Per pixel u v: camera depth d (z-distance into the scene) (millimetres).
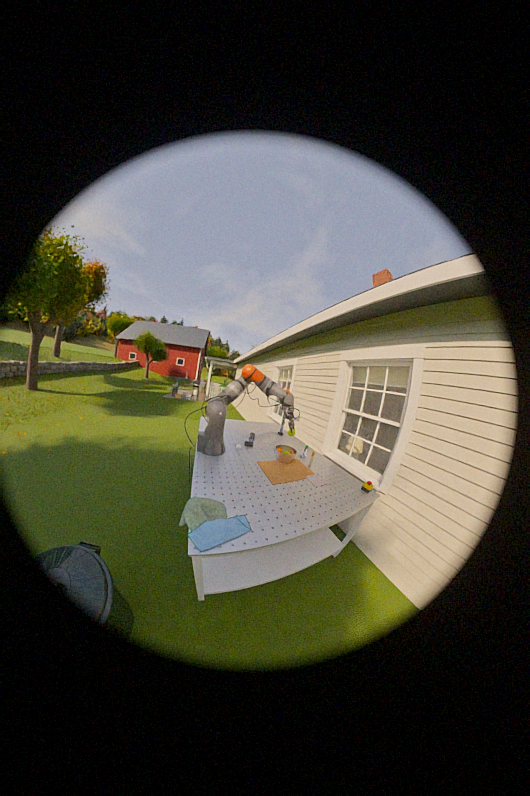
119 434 2367
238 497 713
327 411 1823
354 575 634
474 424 341
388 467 922
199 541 410
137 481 1439
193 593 511
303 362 2470
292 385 2714
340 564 773
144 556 655
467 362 391
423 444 686
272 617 405
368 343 1274
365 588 488
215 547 403
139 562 591
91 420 2459
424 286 471
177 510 1244
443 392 575
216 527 481
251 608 467
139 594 371
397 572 458
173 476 1769
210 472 892
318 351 2107
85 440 1723
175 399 7038
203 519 501
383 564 605
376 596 387
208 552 376
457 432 452
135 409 4124
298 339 2609
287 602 509
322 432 1858
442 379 582
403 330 879
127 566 517
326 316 1524
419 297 605
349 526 1107
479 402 317
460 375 448
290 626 334
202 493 688
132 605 282
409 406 832
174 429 3390
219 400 1150
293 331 2277
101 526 702
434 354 632
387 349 1038
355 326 1429
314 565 806
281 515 616
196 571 390
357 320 1361
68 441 1468
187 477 1834
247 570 643
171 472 1839
